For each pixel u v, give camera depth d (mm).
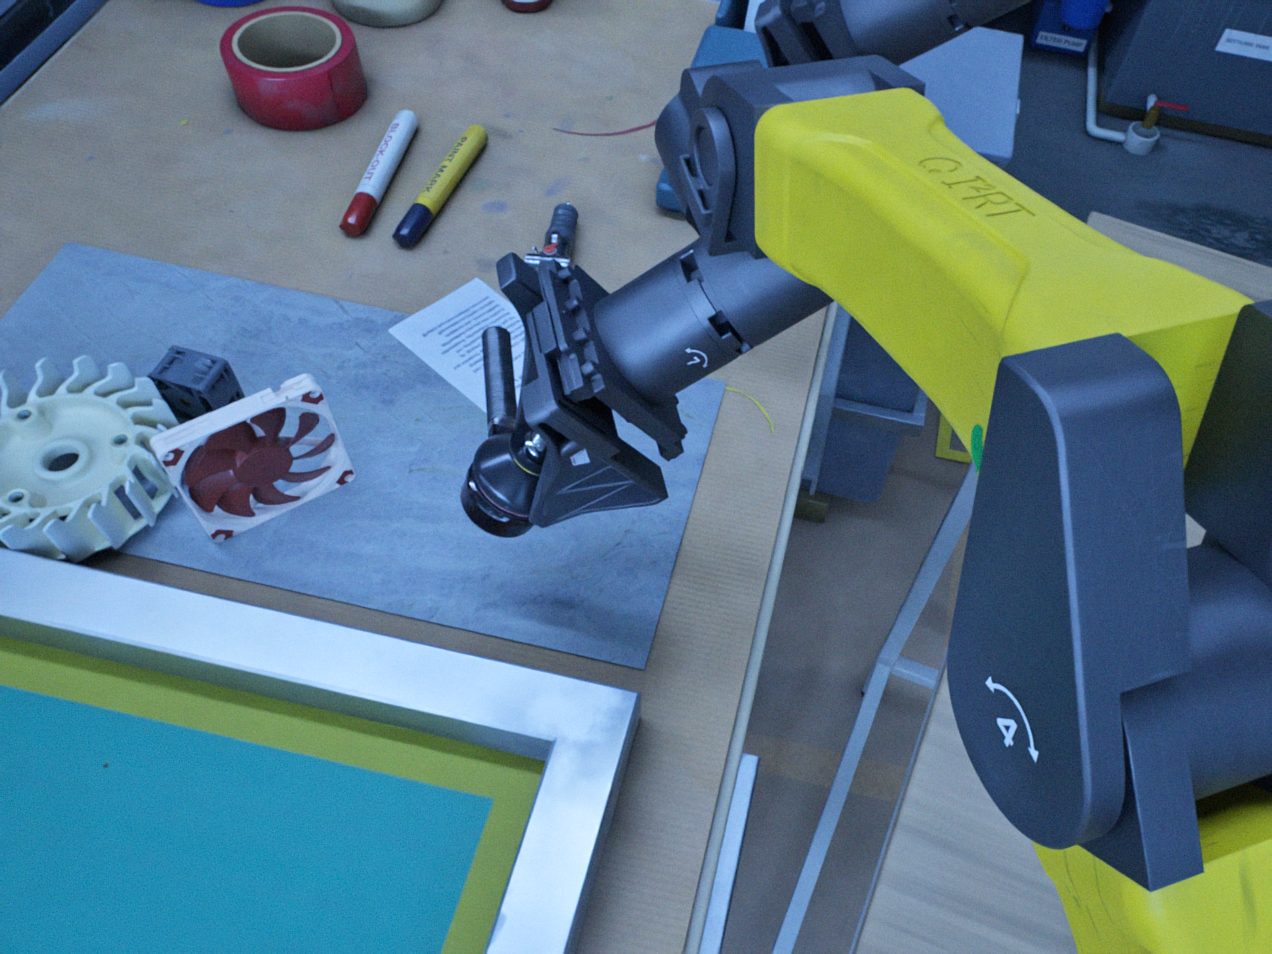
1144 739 228
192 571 607
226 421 555
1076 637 215
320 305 728
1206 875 241
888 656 1447
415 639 595
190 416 665
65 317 702
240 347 701
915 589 1286
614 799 535
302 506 636
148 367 685
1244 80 2305
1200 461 258
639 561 636
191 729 554
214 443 559
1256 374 234
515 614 609
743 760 677
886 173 307
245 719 559
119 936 496
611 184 828
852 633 1642
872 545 1737
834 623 1649
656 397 482
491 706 537
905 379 1444
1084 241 264
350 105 838
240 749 550
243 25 822
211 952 495
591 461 501
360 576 613
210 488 585
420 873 524
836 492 1701
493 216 795
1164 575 218
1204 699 232
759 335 462
